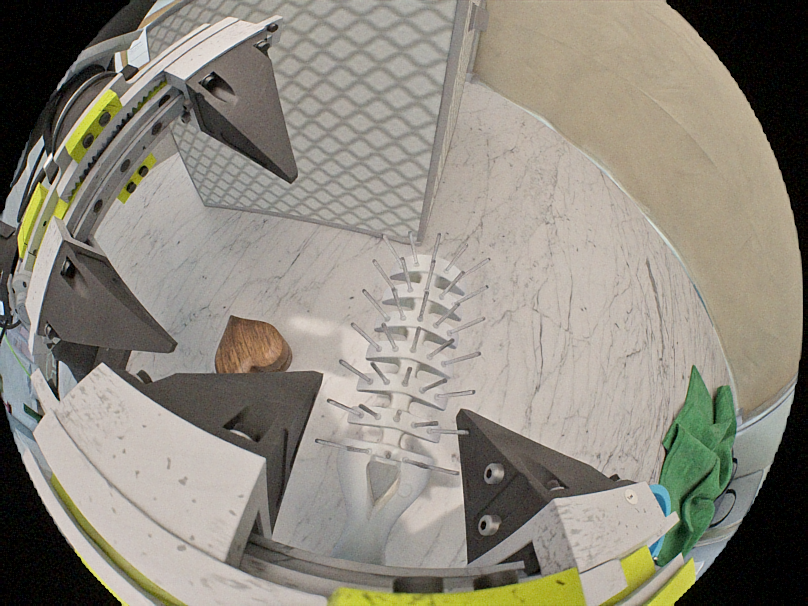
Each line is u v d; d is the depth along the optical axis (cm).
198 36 5.1
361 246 27.2
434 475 18.6
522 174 35.0
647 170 31.2
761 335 12.7
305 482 17.7
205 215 28.5
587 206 33.8
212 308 23.3
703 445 13.9
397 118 16.1
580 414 20.9
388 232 26.8
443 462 19.1
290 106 16.2
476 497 7.1
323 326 23.3
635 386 22.1
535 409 21.1
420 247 27.5
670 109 19.0
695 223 26.3
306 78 14.0
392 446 9.8
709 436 13.9
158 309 22.7
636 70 19.8
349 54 12.1
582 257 29.0
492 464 6.6
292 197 25.3
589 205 34.0
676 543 9.0
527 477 5.4
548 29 27.9
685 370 22.9
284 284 24.9
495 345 23.5
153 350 7.1
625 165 35.4
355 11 9.2
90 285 5.2
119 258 25.2
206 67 5.8
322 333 23.1
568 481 5.2
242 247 26.5
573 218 32.0
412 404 21.0
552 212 31.9
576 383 22.2
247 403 5.6
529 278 26.9
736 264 18.6
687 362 23.5
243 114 7.5
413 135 17.1
